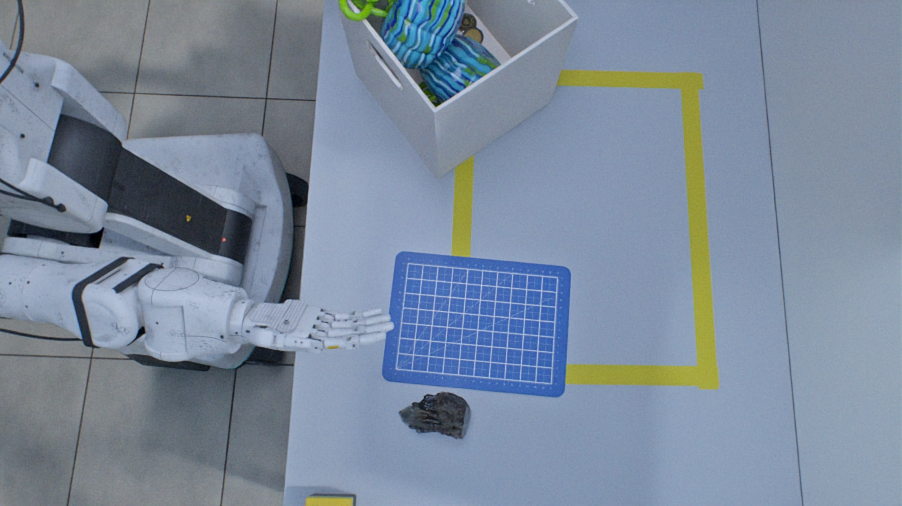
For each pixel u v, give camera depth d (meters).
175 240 1.243
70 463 1.697
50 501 1.675
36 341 1.767
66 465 1.696
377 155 1.129
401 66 0.888
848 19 0.926
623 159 1.135
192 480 1.693
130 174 1.109
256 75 1.960
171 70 1.959
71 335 1.773
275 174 1.515
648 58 1.181
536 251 1.095
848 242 0.912
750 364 1.057
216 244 1.358
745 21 1.202
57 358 1.758
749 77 1.176
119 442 1.711
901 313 0.801
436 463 1.014
